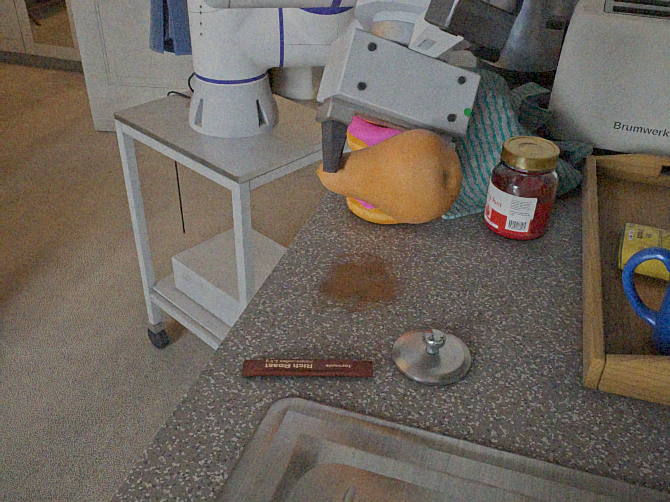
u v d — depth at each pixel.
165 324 1.976
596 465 0.481
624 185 0.828
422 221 0.465
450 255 0.705
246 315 0.614
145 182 2.714
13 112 3.292
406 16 0.476
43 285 2.121
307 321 0.609
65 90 3.558
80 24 2.840
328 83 0.492
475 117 0.791
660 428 0.512
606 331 0.593
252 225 2.455
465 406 0.526
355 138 0.702
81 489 1.495
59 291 2.097
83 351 1.871
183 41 2.643
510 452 0.485
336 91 0.468
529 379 0.553
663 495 0.456
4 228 2.398
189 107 1.459
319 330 0.599
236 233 1.341
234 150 1.353
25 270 2.187
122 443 1.605
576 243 0.730
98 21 2.829
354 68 0.468
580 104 0.873
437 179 0.447
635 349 0.574
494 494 0.458
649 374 0.520
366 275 0.671
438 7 0.416
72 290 2.103
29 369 1.807
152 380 1.783
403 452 0.484
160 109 1.526
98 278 2.159
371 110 0.493
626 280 0.571
